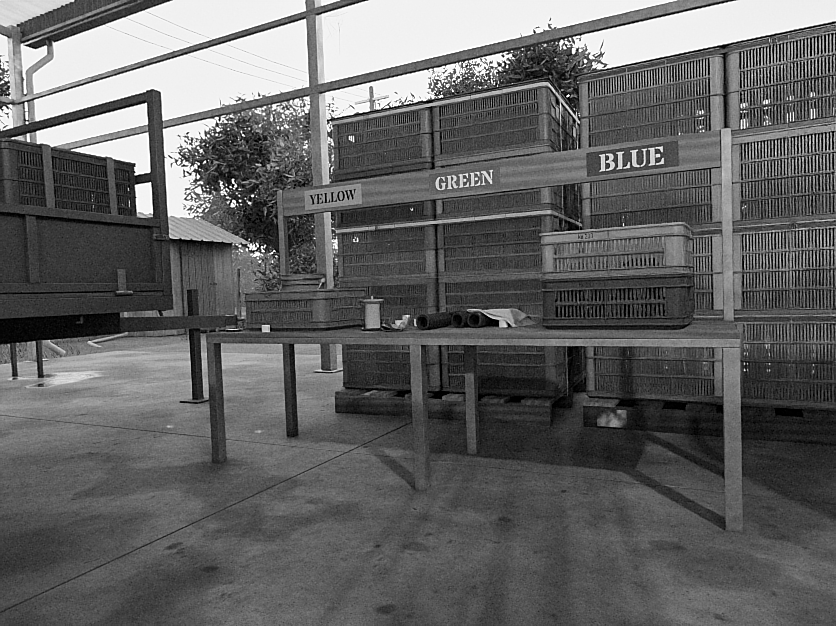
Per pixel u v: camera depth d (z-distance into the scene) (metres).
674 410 2.584
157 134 2.821
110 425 3.186
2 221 2.230
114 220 2.615
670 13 3.730
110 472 2.303
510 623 1.165
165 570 1.449
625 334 1.644
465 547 1.515
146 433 2.961
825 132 2.326
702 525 1.597
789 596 1.225
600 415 2.723
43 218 2.366
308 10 4.945
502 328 1.989
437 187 2.386
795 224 2.388
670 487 1.902
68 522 1.792
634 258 1.710
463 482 2.027
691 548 1.462
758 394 2.487
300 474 2.187
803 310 2.394
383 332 2.009
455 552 1.489
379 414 3.183
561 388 2.961
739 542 1.486
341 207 2.598
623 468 2.116
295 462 2.347
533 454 2.335
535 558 1.440
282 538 1.614
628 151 2.054
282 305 2.278
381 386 3.266
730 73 2.473
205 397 3.908
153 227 2.796
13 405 3.946
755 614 1.164
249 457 2.445
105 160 2.711
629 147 2.052
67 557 1.544
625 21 3.843
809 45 2.336
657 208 2.632
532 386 2.897
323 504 1.865
